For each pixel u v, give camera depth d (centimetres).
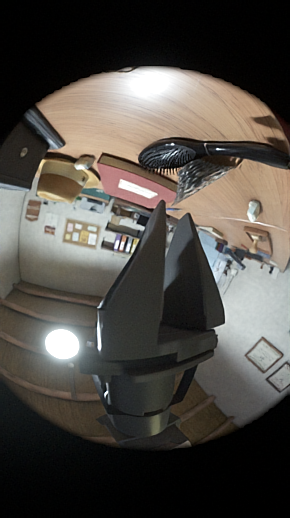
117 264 248.5
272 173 6.1
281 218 12.5
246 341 78.4
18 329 72.3
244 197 15.8
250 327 81.7
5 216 77.1
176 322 6.9
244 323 90.2
